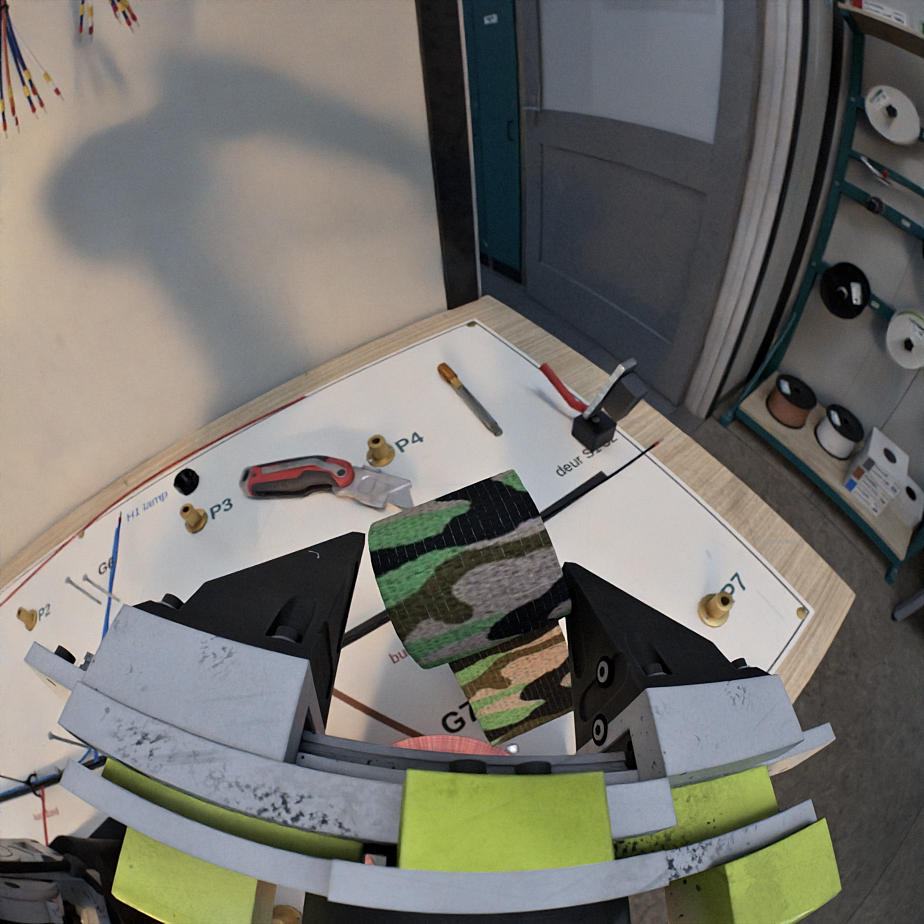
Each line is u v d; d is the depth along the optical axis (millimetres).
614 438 365
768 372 1586
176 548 317
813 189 910
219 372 395
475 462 358
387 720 231
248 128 252
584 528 311
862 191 779
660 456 349
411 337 483
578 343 1874
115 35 113
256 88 229
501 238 2111
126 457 374
